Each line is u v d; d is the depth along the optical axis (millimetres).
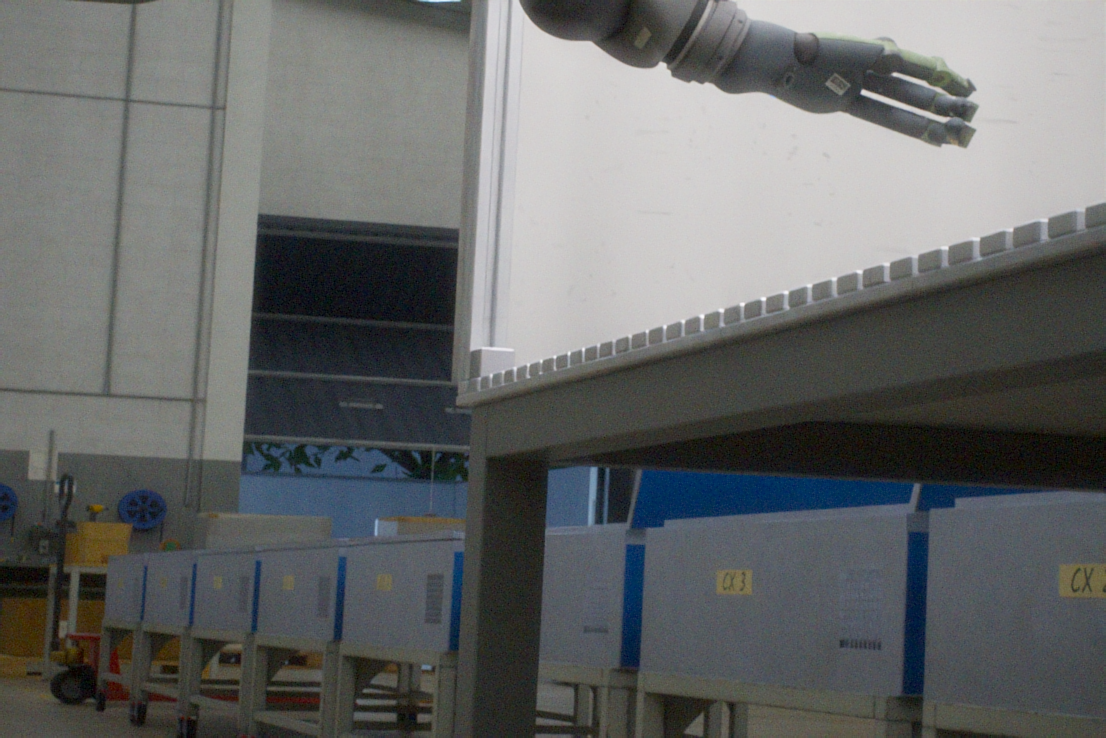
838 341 1357
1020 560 3243
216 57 21495
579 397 1782
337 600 7104
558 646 5119
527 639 1996
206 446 21113
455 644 5931
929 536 3500
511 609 1995
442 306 26865
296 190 25585
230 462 21153
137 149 21259
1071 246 1098
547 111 2139
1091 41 2265
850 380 1338
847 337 1346
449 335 27039
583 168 2144
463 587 2031
